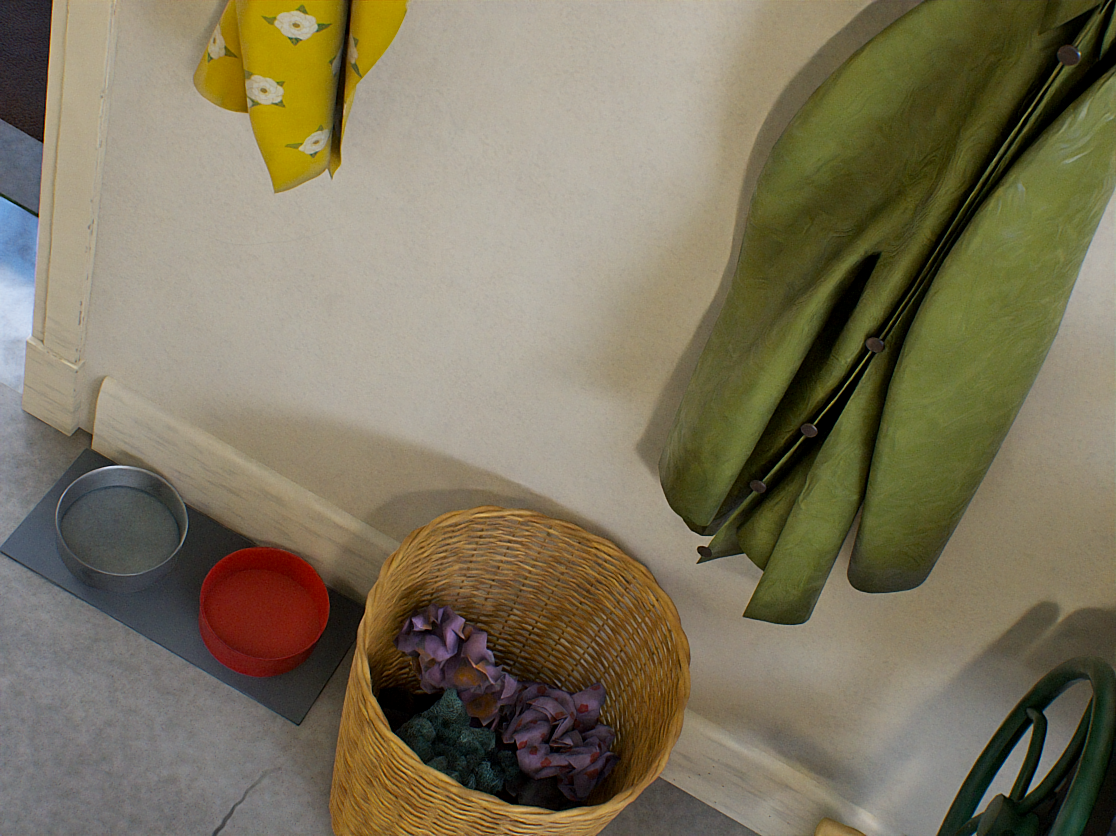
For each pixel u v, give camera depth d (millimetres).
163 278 2112
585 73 1626
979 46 1336
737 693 2192
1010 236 1351
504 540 2181
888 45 1364
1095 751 1479
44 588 2268
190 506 2401
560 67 1633
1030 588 1841
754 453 1708
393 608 2080
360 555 2306
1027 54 1284
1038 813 1624
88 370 2318
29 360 2321
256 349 2130
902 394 1488
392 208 1859
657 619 2048
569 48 1614
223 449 2294
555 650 2212
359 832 2066
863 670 2054
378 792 1929
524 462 2058
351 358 2063
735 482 1755
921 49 1359
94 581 2266
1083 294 1557
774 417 1668
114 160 2001
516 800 2168
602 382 1906
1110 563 1767
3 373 2436
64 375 2310
